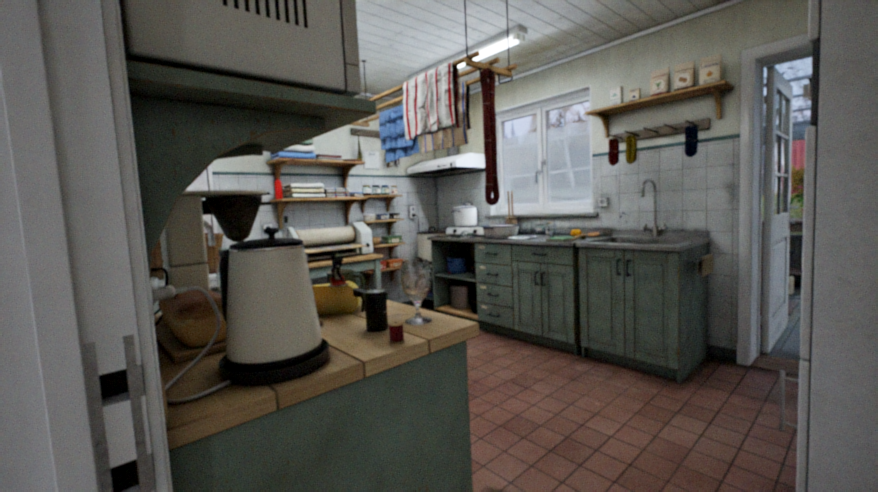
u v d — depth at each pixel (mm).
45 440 360
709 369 2611
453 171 4476
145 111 541
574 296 2905
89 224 376
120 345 394
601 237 3142
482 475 1696
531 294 3181
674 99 2778
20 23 334
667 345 2453
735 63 2553
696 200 2785
